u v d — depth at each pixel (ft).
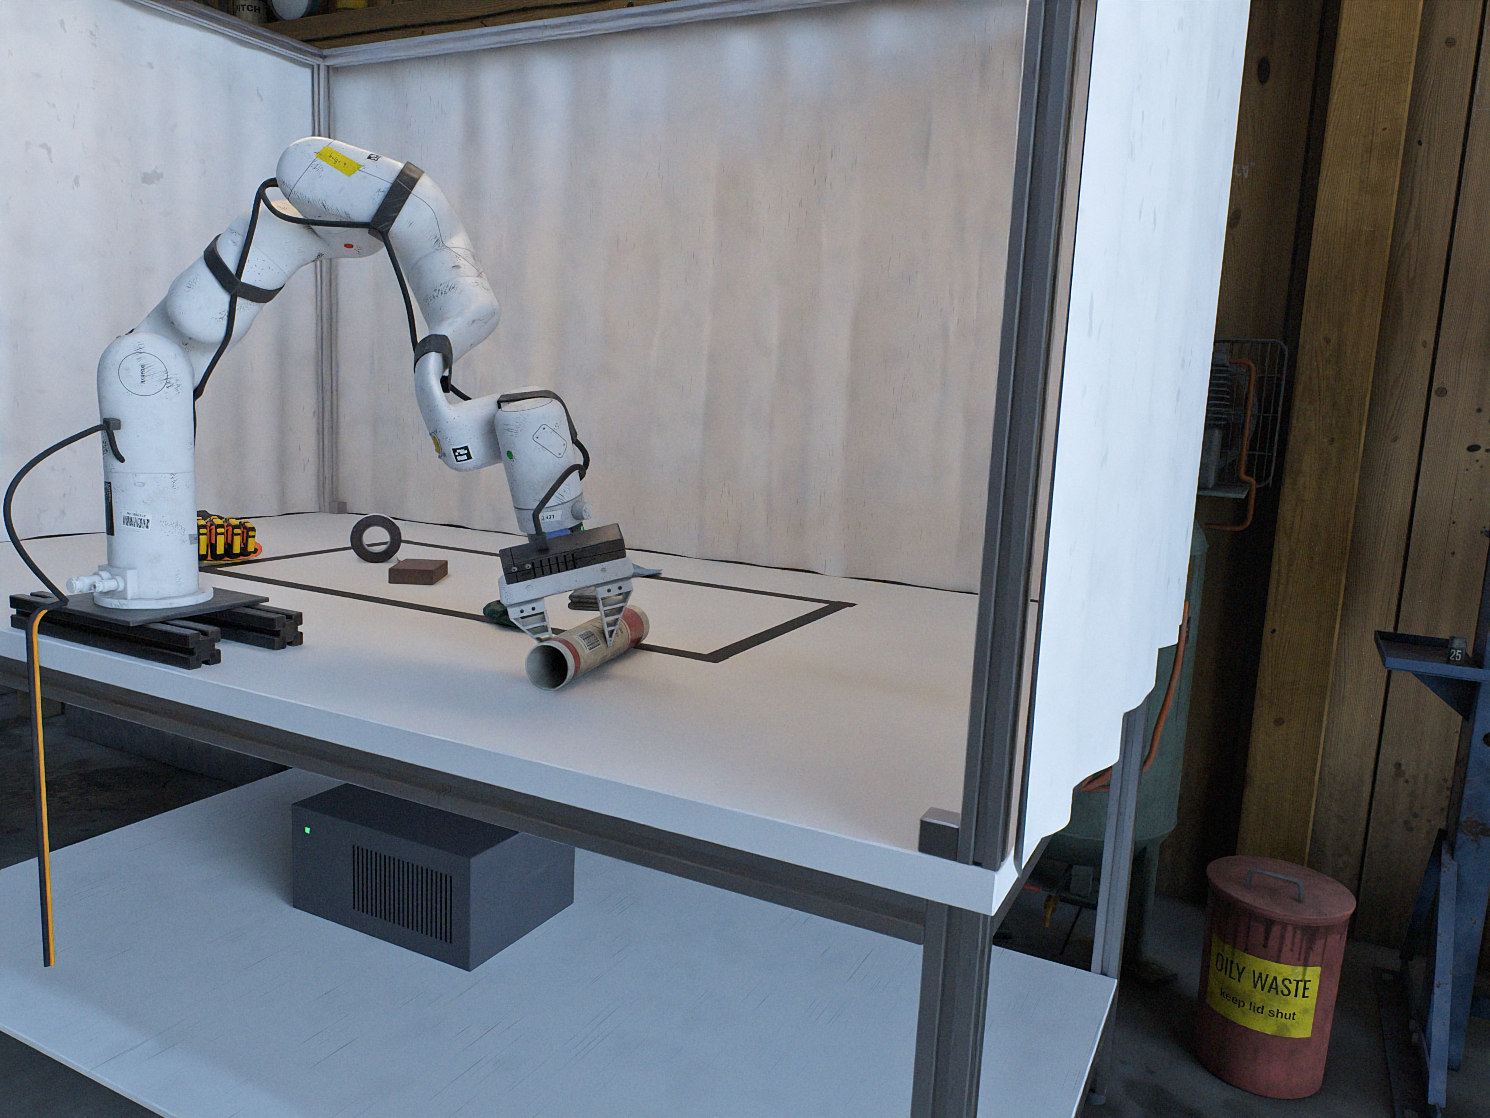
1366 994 7.183
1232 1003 6.084
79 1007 5.067
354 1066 4.733
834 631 4.934
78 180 6.418
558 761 3.067
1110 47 2.341
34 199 6.260
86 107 6.402
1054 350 5.795
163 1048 4.794
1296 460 7.334
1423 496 7.418
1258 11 7.532
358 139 7.842
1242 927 6.003
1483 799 6.141
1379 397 7.468
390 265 7.870
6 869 6.394
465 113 7.408
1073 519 2.555
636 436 7.040
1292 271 7.689
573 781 3.013
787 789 2.936
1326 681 7.406
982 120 5.798
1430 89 7.137
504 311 7.434
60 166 6.347
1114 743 3.261
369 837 5.748
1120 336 2.870
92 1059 4.695
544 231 7.171
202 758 10.007
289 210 4.187
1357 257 7.039
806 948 5.929
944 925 2.587
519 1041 4.970
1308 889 6.065
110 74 6.525
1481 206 7.086
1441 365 7.285
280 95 7.581
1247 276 7.751
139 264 6.853
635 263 6.884
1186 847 8.396
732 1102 4.616
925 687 4.048
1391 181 6.907
